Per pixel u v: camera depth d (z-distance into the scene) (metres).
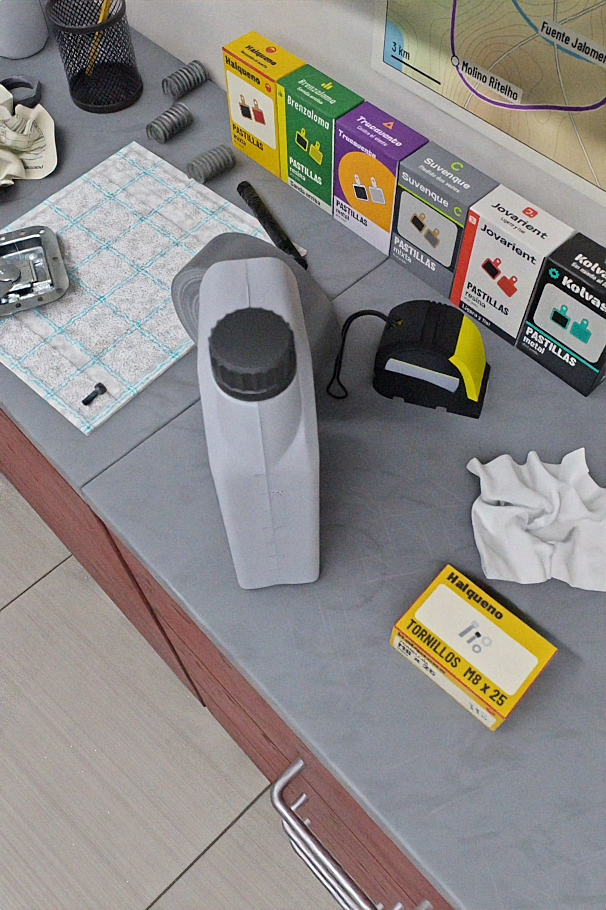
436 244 0.671
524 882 0.470
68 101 0.866
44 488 0.911
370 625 0.553
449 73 0.620
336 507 0.602
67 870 1.273
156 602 0.742
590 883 0.469
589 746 0.509
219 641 0.550
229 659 0.566
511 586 0.566
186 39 0.873
